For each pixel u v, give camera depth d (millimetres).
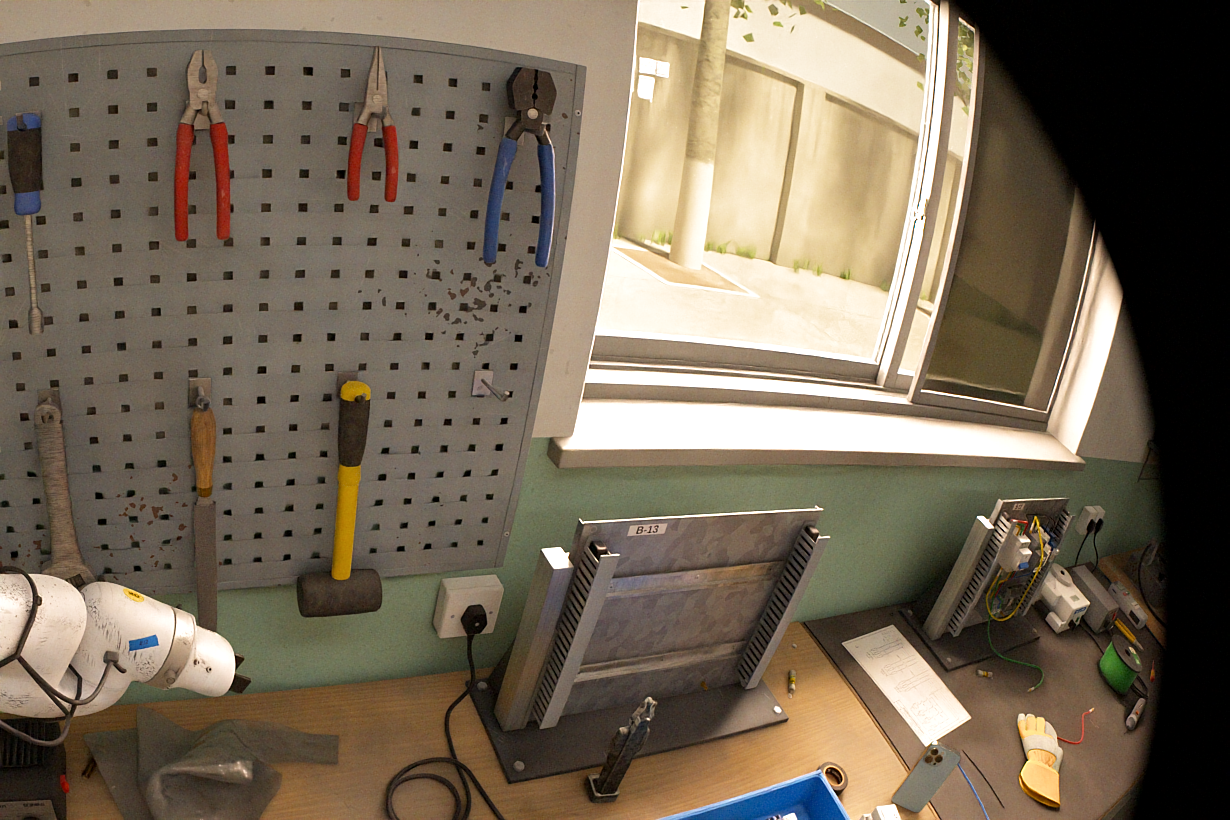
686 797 1053
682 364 1223
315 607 1036
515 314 902
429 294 874
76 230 770
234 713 1188
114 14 646
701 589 1053
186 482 981
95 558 1029
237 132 731
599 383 1133
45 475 894
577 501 1118
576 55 719
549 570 976
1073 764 989
